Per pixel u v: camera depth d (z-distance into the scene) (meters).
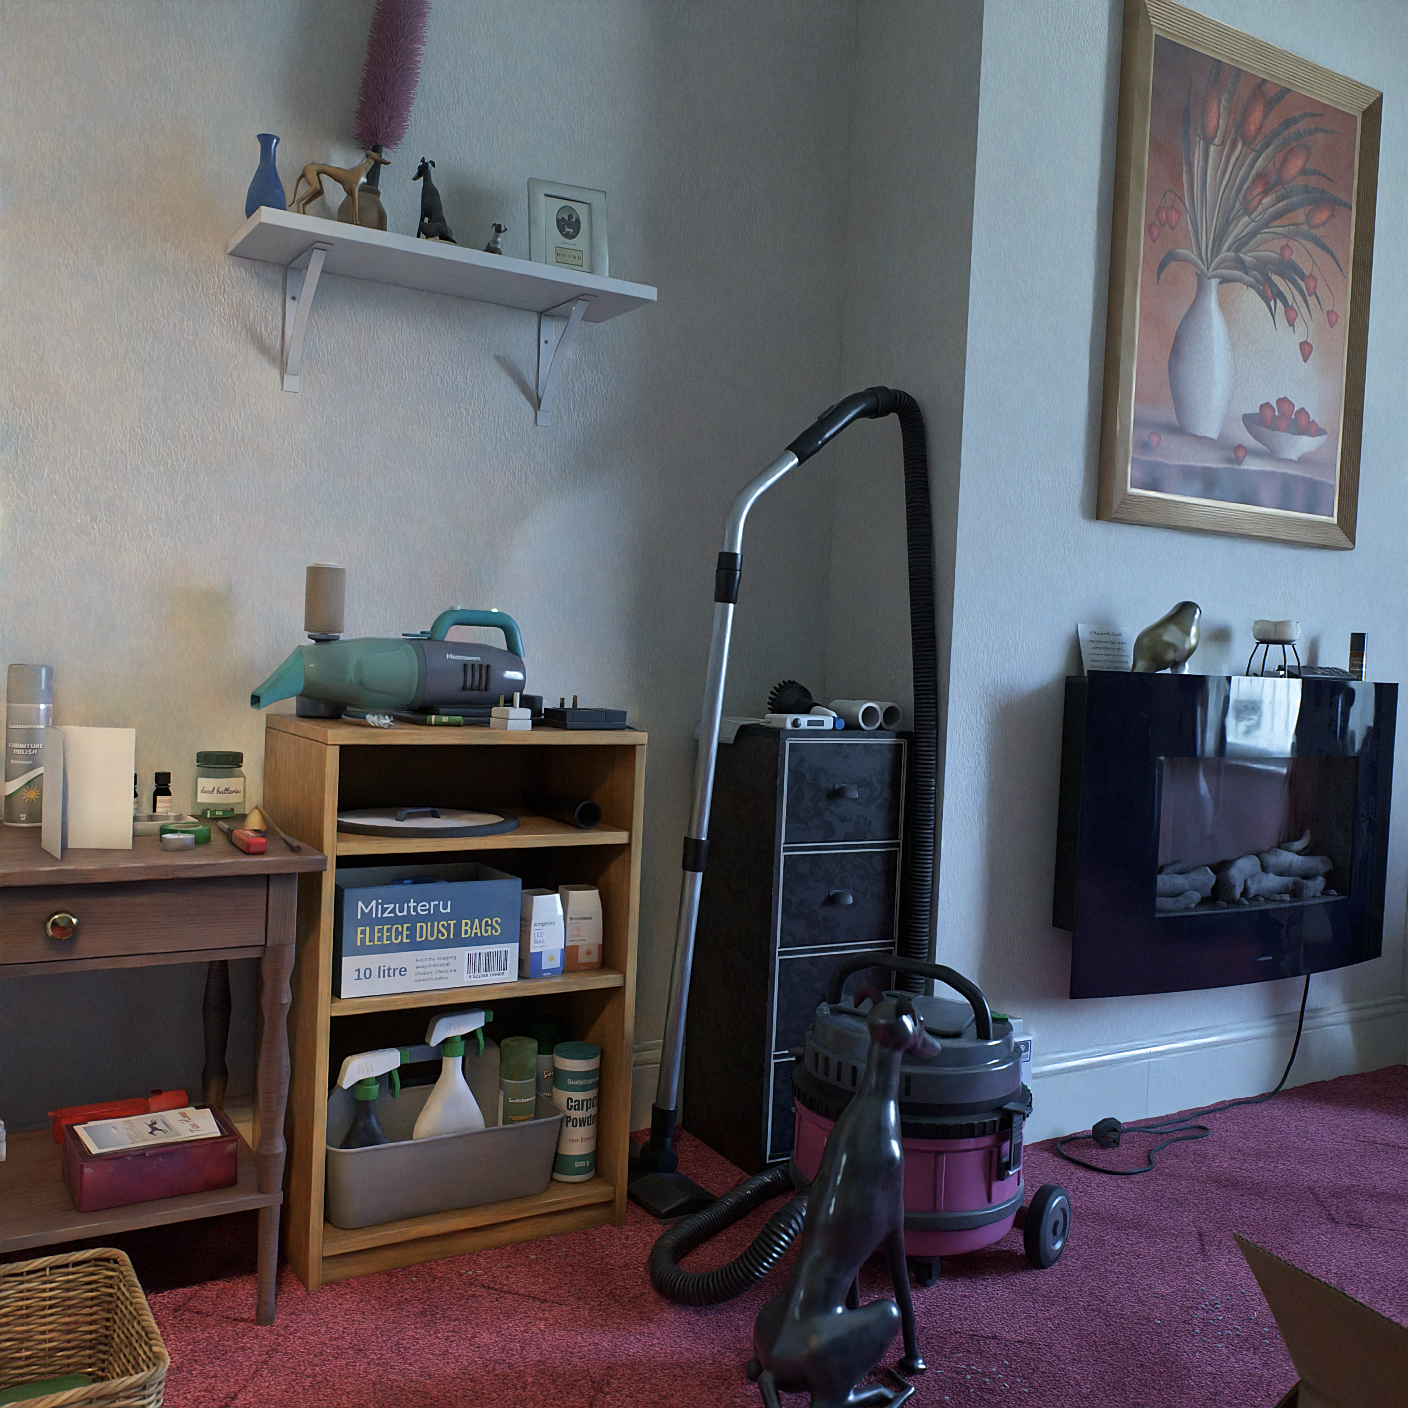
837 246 2.584
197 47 1.967
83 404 1.913
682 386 2.422
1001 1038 1.908
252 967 2.080
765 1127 2.239
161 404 1.967
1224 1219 2.169
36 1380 1.491
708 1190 2.194
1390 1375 0.972
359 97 2.093
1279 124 2.670
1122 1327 1.799
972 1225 1.850
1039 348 2.390
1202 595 2.654
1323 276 2.769
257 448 2.042
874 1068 1.644
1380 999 3.031
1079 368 2.444
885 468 2.480
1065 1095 2.499
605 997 2.078
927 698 2.324
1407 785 3.057
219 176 1.992
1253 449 2.683
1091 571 2.489
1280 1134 2.583
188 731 2.012
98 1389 1.252
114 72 1.911
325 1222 1.874
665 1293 1.795
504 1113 2.004
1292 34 2.705
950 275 2.340
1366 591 2.936
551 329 2.280
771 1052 2.237
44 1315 1.499
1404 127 2.917
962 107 2.322
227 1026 1.977
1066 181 2.402
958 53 2.333
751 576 2.522
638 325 2.369
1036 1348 1.734
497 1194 1.963
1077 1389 1.640
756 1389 1.608
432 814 2.029
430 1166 1.899
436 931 1.881
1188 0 2.541
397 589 2.167
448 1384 1.589
